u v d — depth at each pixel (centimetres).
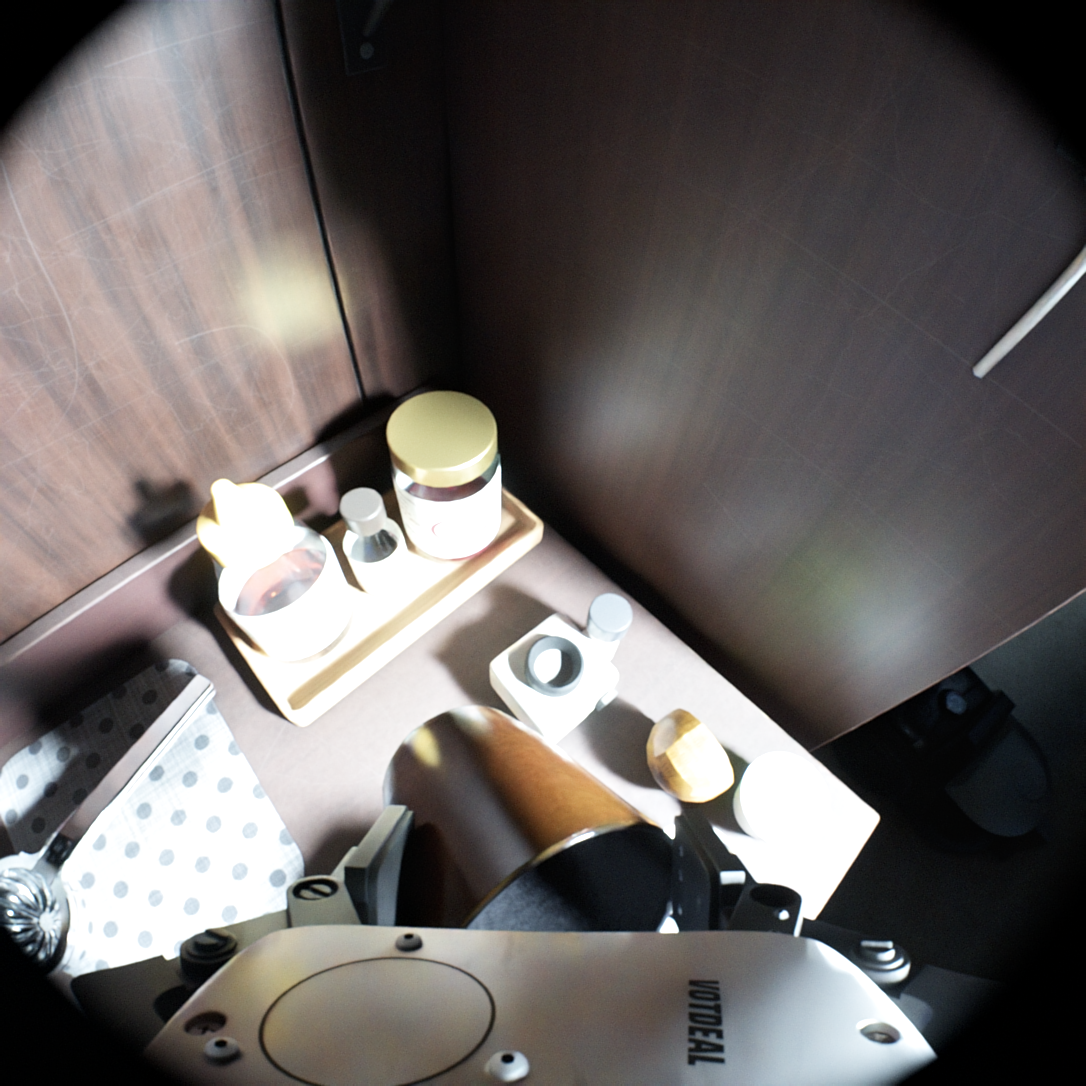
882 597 28.6
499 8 24.7
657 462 36.0
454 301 42.6
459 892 13.0
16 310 22.5
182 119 22.7
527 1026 6.2
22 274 21.8
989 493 21.4
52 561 31.6
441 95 30.8
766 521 31.9
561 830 13.5
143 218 24.3
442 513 37.7
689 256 25.8
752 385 27.4
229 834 32.9
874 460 24.7
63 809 32.6
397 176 32.5
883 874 108.8
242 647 37.6
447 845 14.3
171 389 30.9
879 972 8.8
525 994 6.9
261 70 23.6
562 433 42.1
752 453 29.9
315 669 38.8
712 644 43.4
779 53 17.9
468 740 17.7
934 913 104.2
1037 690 132.2
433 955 7.9
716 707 39.2
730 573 36.9
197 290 28.5
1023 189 15.0
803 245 21.6
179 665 38.6
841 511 27.7
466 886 13.0
